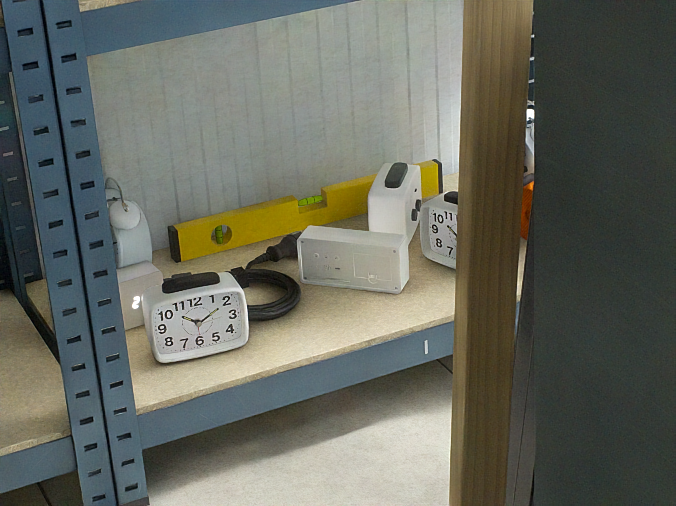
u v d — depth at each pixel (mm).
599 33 855
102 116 2180
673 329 861
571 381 983
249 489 1958
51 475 1865
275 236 2291
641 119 839
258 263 2218
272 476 1980
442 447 2017
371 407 2114
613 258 900
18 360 2007
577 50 880
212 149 2279
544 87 923
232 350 1998
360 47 2323
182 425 1923
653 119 828
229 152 2296
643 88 830
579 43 876
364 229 2298
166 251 2270
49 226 1732
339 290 2129
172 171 2265
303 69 2294
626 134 855
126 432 1883
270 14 1754
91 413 1850
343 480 1963
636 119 843
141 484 1923
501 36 1040
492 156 1088
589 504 1002
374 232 2122
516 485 1323
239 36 2227
